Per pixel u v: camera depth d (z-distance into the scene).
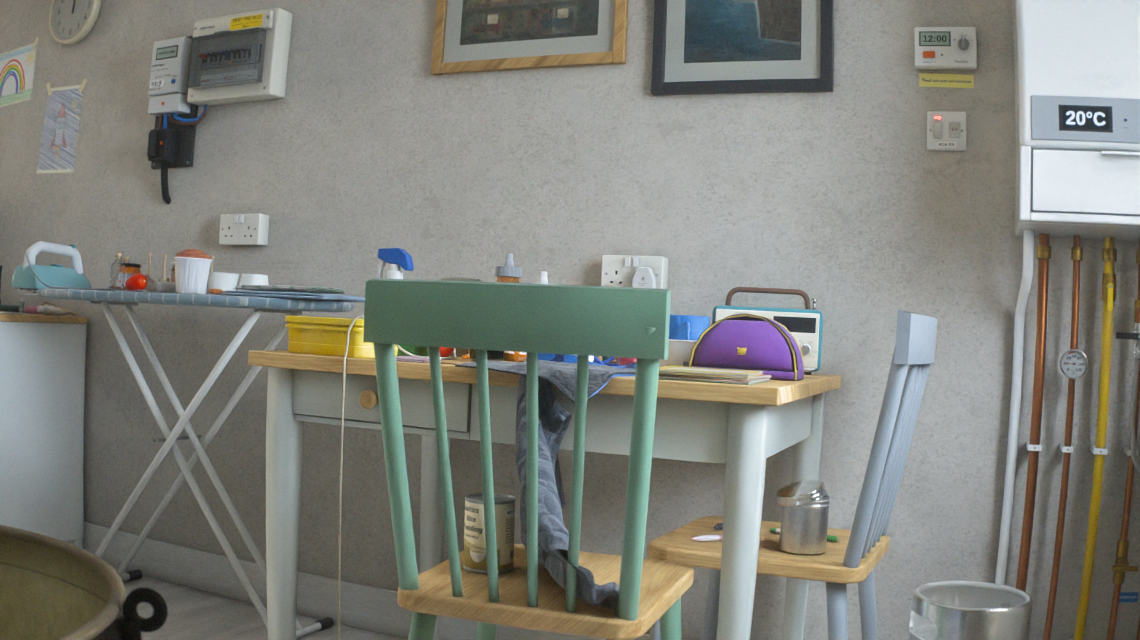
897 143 2.158
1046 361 2.025
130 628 1.052
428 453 2.472
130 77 3.048
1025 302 1.980
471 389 1.788
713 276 2.313
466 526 1.534
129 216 3.024
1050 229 1.882
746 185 2.288
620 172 2.405
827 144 2.218
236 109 2.864
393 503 1.379
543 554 1.506
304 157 2.761
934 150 2.122
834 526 2.192
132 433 2.998
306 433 2.735
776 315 2.104
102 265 3.067
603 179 2.421
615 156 2.410
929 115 2.121
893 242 2.158
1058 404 2.012
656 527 2.350
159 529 2.949
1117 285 1.968
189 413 2.509
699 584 2.306
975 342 2.085
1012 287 2.057
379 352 1.347
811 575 1.663
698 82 2.314
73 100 3.156
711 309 2.313
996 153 2.074
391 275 2.258
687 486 2.324
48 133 3.202
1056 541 1.941
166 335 2.947
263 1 2.841
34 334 2.865
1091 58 1.726
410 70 2.636
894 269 2.156
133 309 2.772
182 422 2.516
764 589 2.248
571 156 2.454
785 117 2.255
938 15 2.123
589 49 2.433
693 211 2.334
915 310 2.137
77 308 3.111
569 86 2.460
